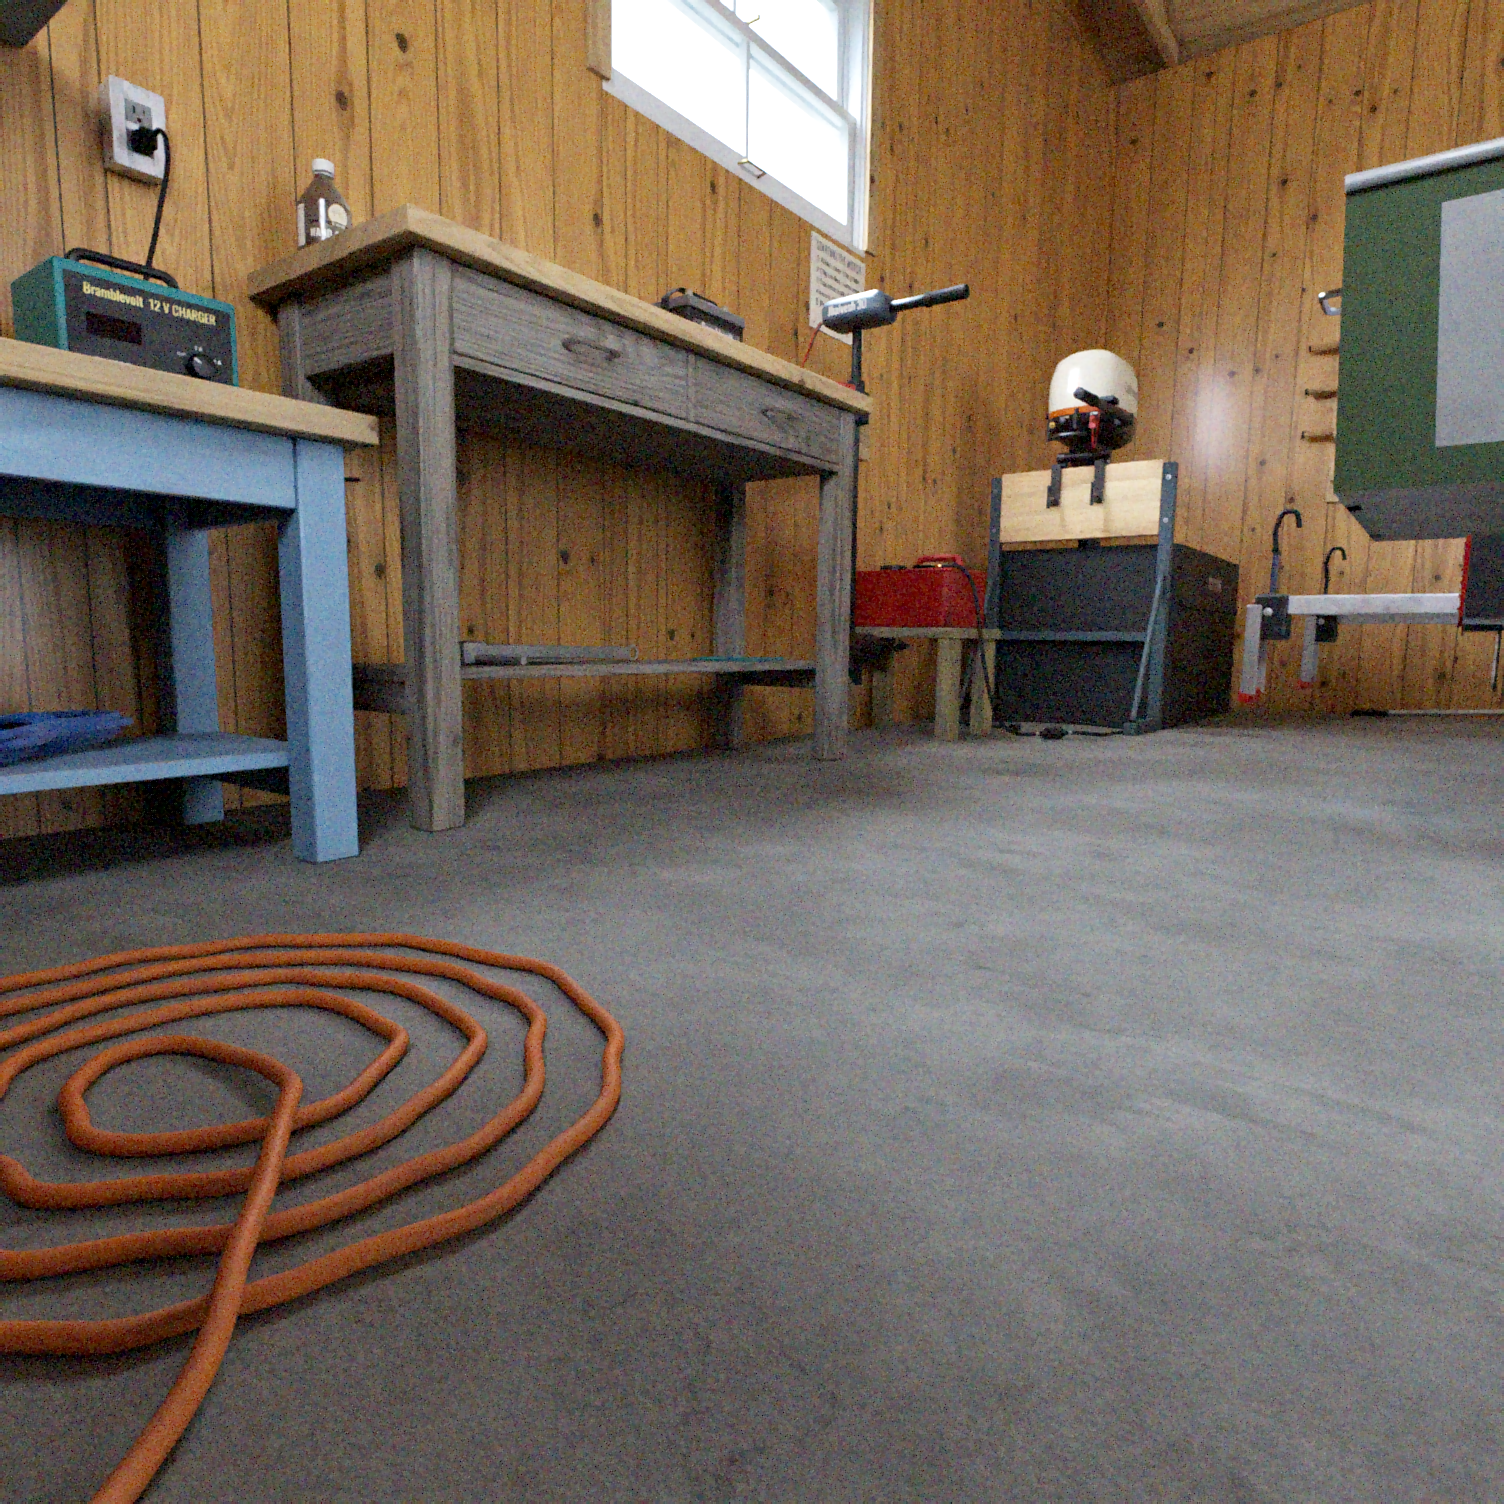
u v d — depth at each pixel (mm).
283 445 1127
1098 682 3374
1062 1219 481
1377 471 1408
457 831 1410
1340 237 4062
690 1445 344
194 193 1444
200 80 1438
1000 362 3852
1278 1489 329
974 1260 448
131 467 1002
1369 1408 364
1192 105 4352
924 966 852
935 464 3470
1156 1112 592
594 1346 391
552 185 1981
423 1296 419
